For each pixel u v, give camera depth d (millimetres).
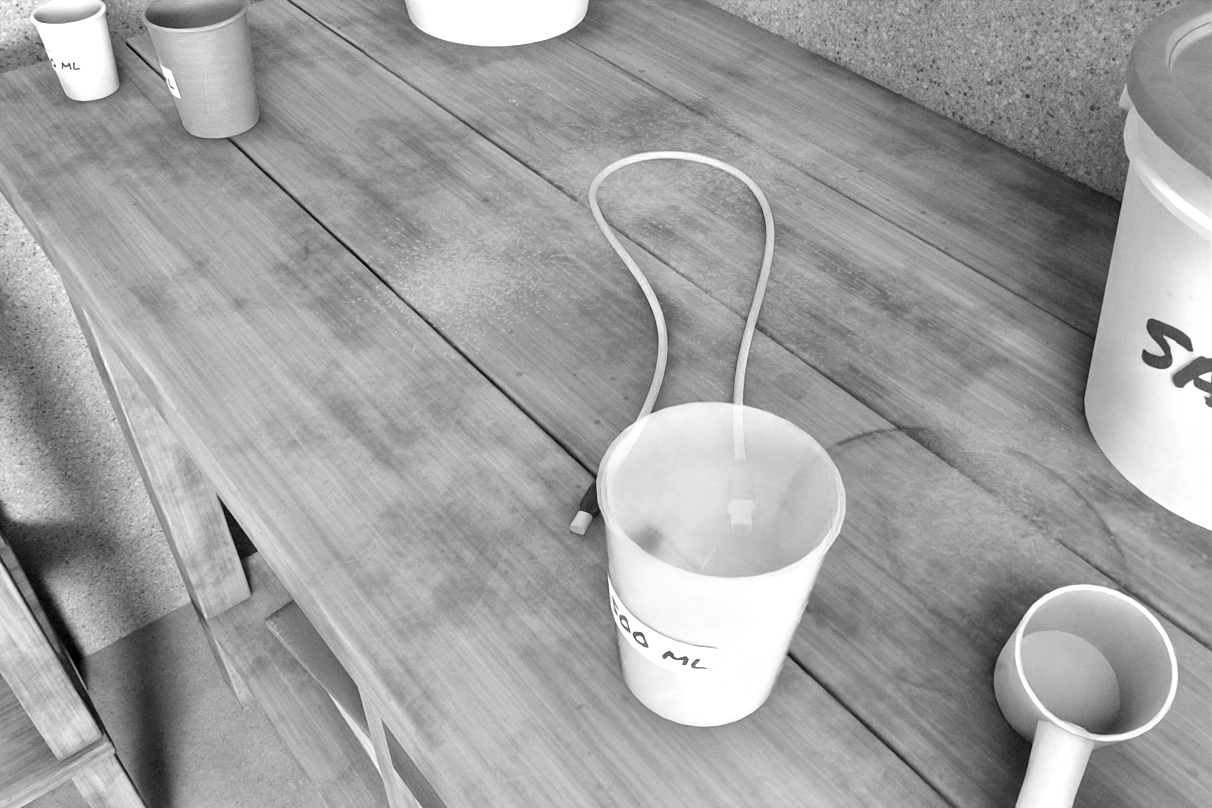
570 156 795
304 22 962
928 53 845
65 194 752
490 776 439
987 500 553
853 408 602
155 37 755
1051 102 779
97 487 1327
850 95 873
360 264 694
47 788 1026
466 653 482
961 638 491
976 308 669
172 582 1495
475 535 531
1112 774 442
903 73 872
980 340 646
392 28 953
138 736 1381
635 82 882
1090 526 540
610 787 436
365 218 734
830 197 759
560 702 464
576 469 565
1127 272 517
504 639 487
